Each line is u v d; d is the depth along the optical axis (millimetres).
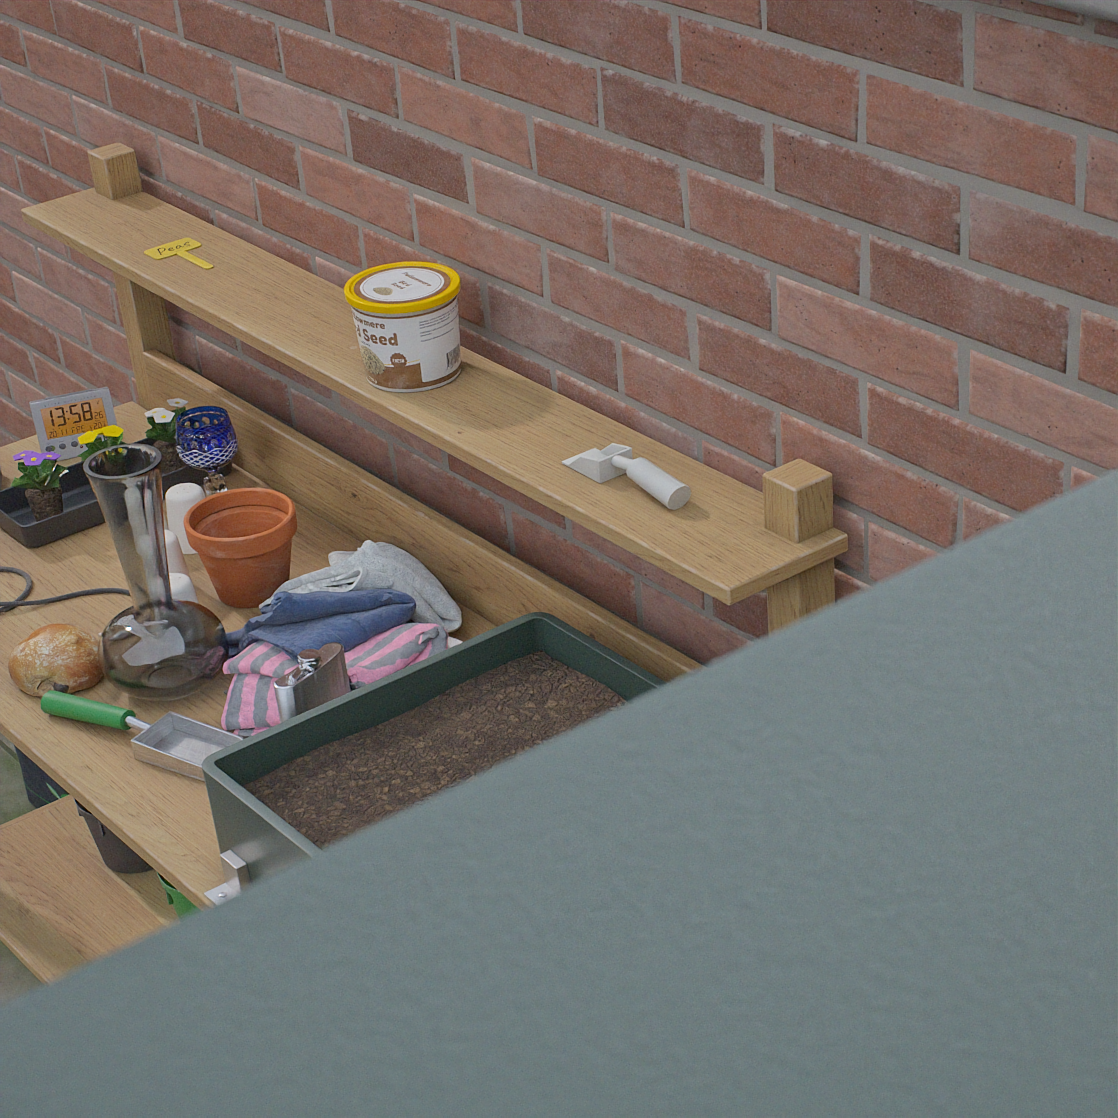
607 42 2086
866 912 422
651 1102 385
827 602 2117
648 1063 392
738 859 434
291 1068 392
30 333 3525
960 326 1870
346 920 421
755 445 2161
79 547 2787
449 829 442
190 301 2627
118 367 3312
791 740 463
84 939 2997
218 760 2163
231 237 2783
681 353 2197
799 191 1958
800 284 2013
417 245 2505
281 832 2056
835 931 418
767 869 431
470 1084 388
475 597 2581
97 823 3048
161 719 2405
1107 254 1714
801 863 433
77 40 2962
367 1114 383
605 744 462
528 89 2214
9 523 2795
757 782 452
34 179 3263
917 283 1889
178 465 2906
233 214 2824
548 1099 385
